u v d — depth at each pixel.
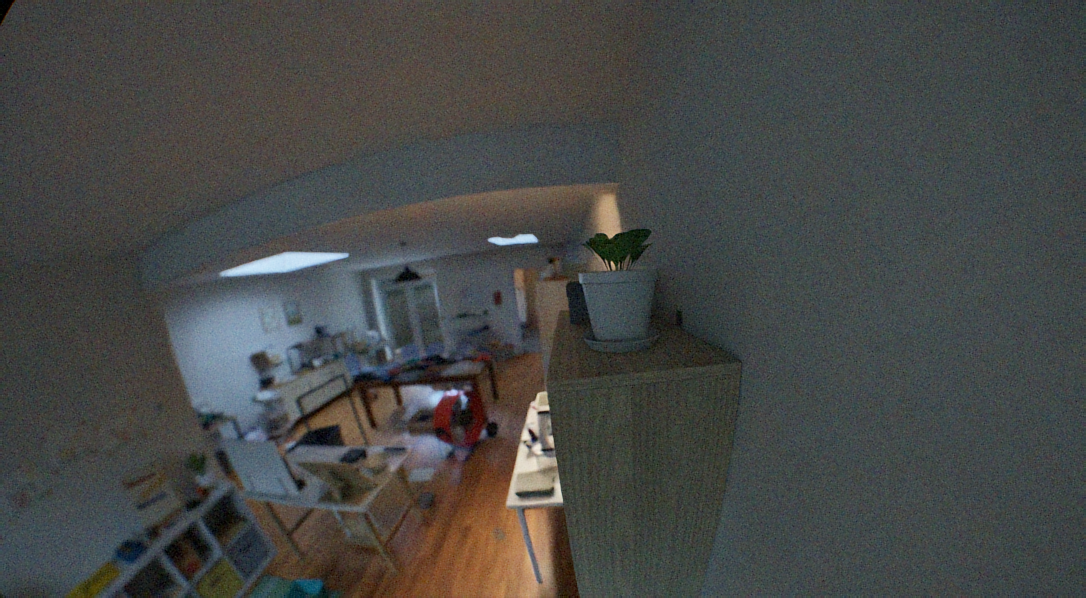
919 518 0.146
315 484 1.496
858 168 0.182
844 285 0.223
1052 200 0.055
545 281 3.272
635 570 0.530
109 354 0.664
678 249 0.629
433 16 0.420
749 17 0.239
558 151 1.094
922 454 0.152
